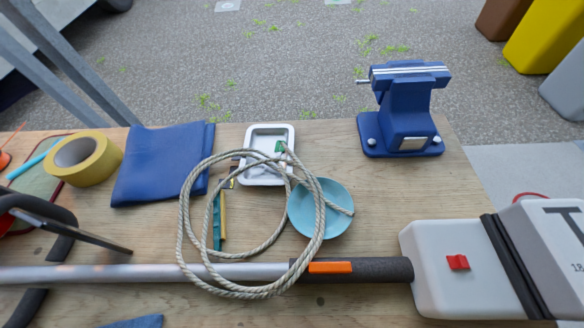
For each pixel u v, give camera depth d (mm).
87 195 450
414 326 304
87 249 388
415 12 2606
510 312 249
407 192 416
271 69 2116
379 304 320
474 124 1598
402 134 409
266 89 1951
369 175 441
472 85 1834
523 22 1808
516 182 1323
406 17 2550
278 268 331
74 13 2310
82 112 1120
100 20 2960
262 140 503
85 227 411
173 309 330
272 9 2863
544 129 1538
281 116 1751
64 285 357
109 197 445
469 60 2028
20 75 2288
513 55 1914
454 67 1982
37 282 347
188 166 456
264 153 462
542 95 1711
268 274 328
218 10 2929
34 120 1885
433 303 265
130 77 2169
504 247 273
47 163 434
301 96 1873
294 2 2948
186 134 507
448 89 1822
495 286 262
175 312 328
